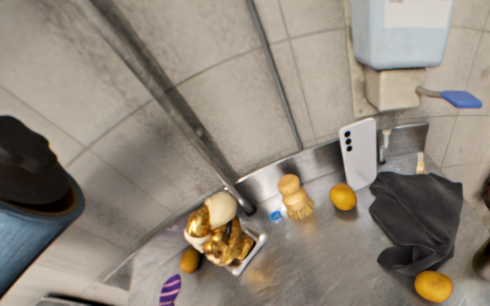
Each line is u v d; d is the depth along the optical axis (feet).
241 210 1.354
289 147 1.102
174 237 1.166
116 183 0.605
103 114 0.356
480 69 0.818
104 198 0.613
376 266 1.215
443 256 1.113
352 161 1.097
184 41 0.331
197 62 0.415
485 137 1.511
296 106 0.841
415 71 0.644
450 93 0.559
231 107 0.672
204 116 0.636
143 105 0.429
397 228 1.199
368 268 1.213
